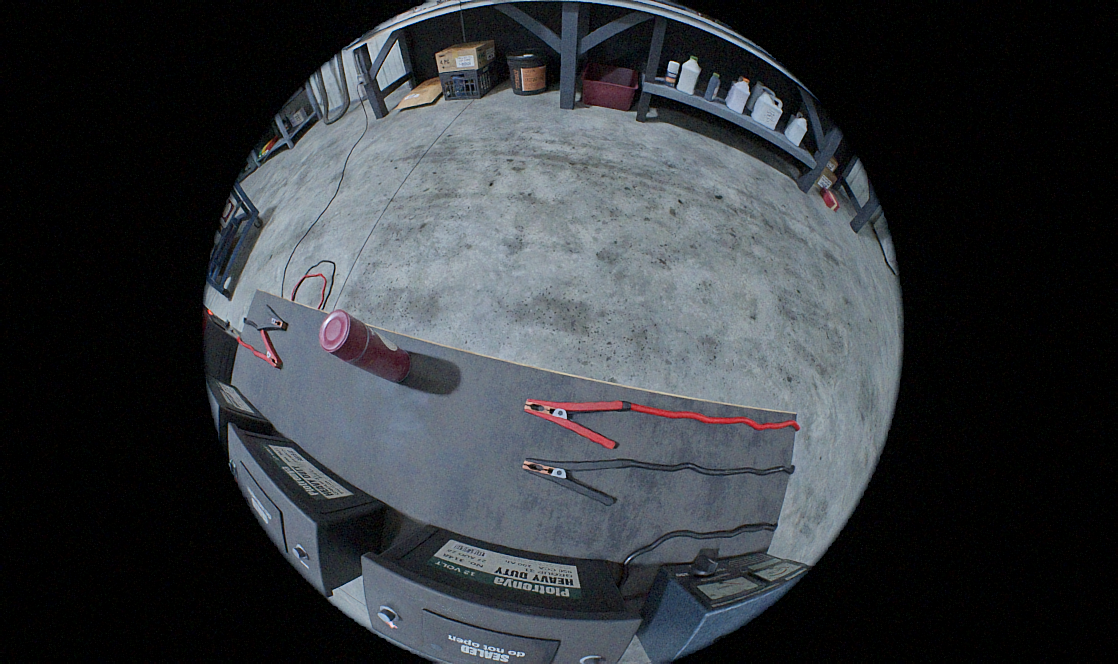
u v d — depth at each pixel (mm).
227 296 1047
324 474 380
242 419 322
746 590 197
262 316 535
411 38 1261
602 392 489
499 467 444
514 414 476
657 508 417
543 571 319
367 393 480
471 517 411
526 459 430
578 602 235
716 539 385
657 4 574
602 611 213
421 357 507
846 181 1305
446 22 1157
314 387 477
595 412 478
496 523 409
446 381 493
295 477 289
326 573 183
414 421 466
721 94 1293
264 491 202
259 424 385
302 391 472
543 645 165
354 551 281
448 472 438
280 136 1813
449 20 1138
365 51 927
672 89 1199
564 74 1282
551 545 397
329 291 1063
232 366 562
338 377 488
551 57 1585
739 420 455
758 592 182
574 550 393
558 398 486
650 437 462
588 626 182
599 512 418
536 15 1155
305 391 473
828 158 992
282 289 1083
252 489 191
